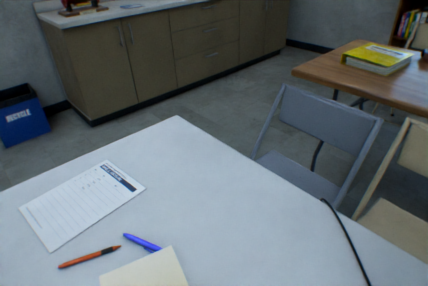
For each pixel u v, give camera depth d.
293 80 3.267
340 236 0.699
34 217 0.778
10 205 0.821
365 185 1.863
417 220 1.067
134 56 2.501
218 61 3.194
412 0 2.937
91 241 0.713
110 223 0.757
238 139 2.339
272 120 2.566
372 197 1.776
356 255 0.649
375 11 3.265
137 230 0.735
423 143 1.003
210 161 0.951
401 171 1.958
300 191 0.826
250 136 2.369
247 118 2.612
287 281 0.613
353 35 3.555
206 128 2.496
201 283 0.616
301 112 1.271
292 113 1.308
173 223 0.748
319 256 0.658
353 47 1.856
